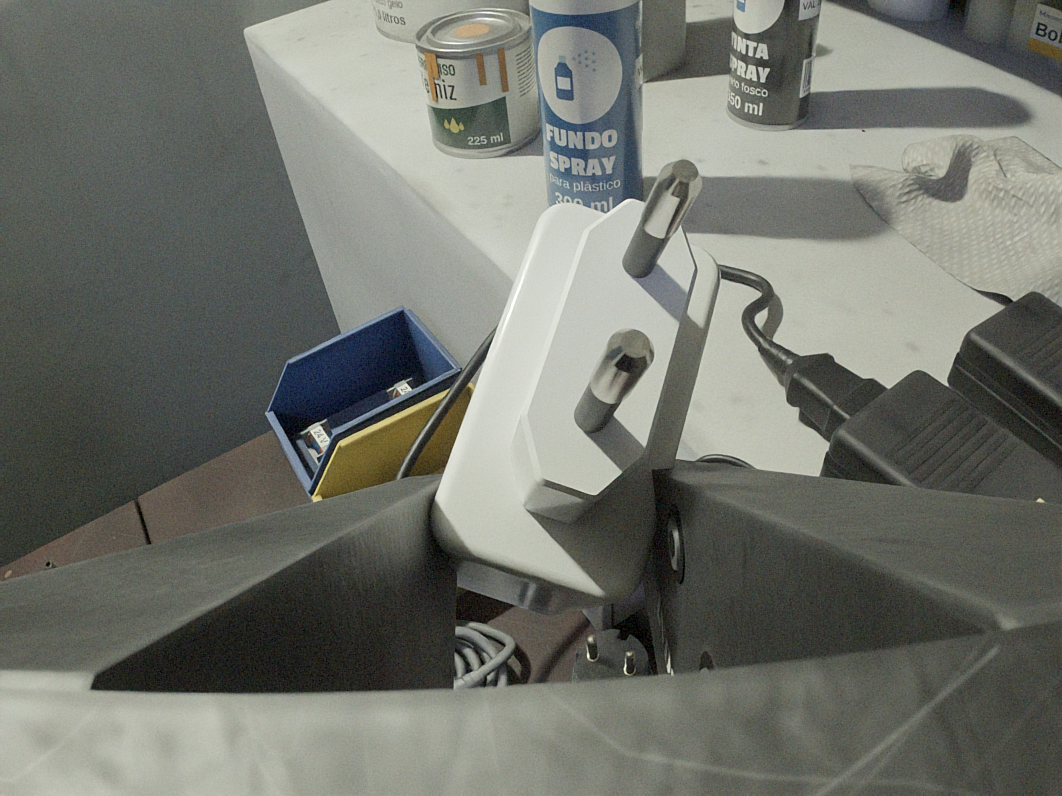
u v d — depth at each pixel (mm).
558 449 77
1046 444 279
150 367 906
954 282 368
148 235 810
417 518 82
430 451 532
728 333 355
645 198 440
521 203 446
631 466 78
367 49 650
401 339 590
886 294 365
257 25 740
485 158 488
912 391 276
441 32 468
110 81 692
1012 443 255
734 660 56
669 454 95
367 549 58
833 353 340
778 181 443
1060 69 541
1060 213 380
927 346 338
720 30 616
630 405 79
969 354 299
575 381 79
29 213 718
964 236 392
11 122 657
